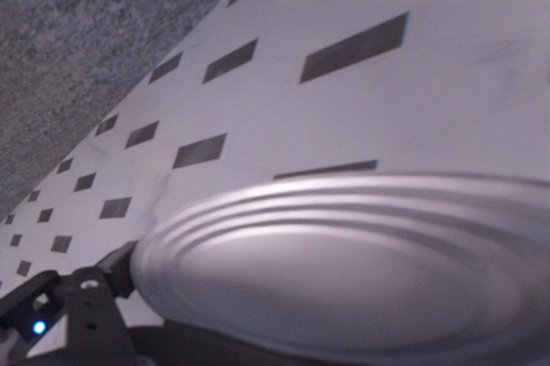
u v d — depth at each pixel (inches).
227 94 8.79
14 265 17.85
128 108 13.66
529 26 4.31
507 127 4.11
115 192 11.75
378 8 6.17
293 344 2.09
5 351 2.18
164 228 2.67
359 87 5.88
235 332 2.41
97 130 15.58
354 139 5.59
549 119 3.84
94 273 2.86
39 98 13.65
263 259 2.07
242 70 8.67
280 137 6.85
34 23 10.63
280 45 7.89
